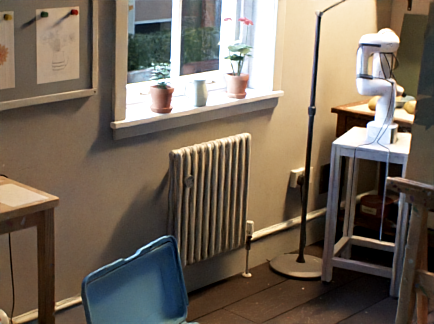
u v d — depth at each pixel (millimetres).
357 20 4492
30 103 3122
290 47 4147
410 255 2962
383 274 3911
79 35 3219
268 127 4160
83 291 2809
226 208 3908
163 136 3669
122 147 3516
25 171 3199
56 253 3390
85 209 3447
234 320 3694
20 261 3273
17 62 3052
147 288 3154
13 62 3040
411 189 2803
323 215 4633
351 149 3856
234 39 4085
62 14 3144
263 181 4223
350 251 4343
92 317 2840
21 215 2764
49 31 3120
